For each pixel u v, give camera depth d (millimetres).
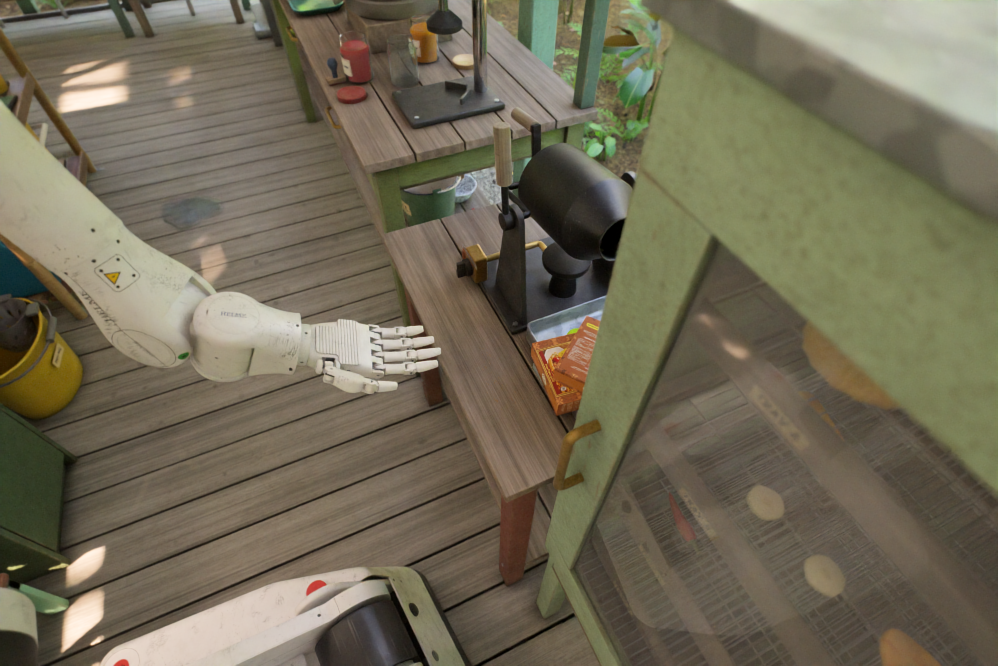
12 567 1306
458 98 1270
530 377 963
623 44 3325
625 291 396
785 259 249
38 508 1356
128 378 1790
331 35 1545
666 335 364
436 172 1244
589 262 1014
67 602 1338
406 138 1188
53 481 1451
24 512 1301
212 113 2932
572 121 1265
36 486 1377
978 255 176
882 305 212
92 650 1280
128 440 1648
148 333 547
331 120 1379
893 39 194
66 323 1945
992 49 189
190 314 591
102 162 2616
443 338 1020
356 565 1410
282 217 2351
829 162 213
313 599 931
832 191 216
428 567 1409
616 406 475
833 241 223
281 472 1577
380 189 1199
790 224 240
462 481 1564
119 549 1431
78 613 1331
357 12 1436
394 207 1251
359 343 690
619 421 480
